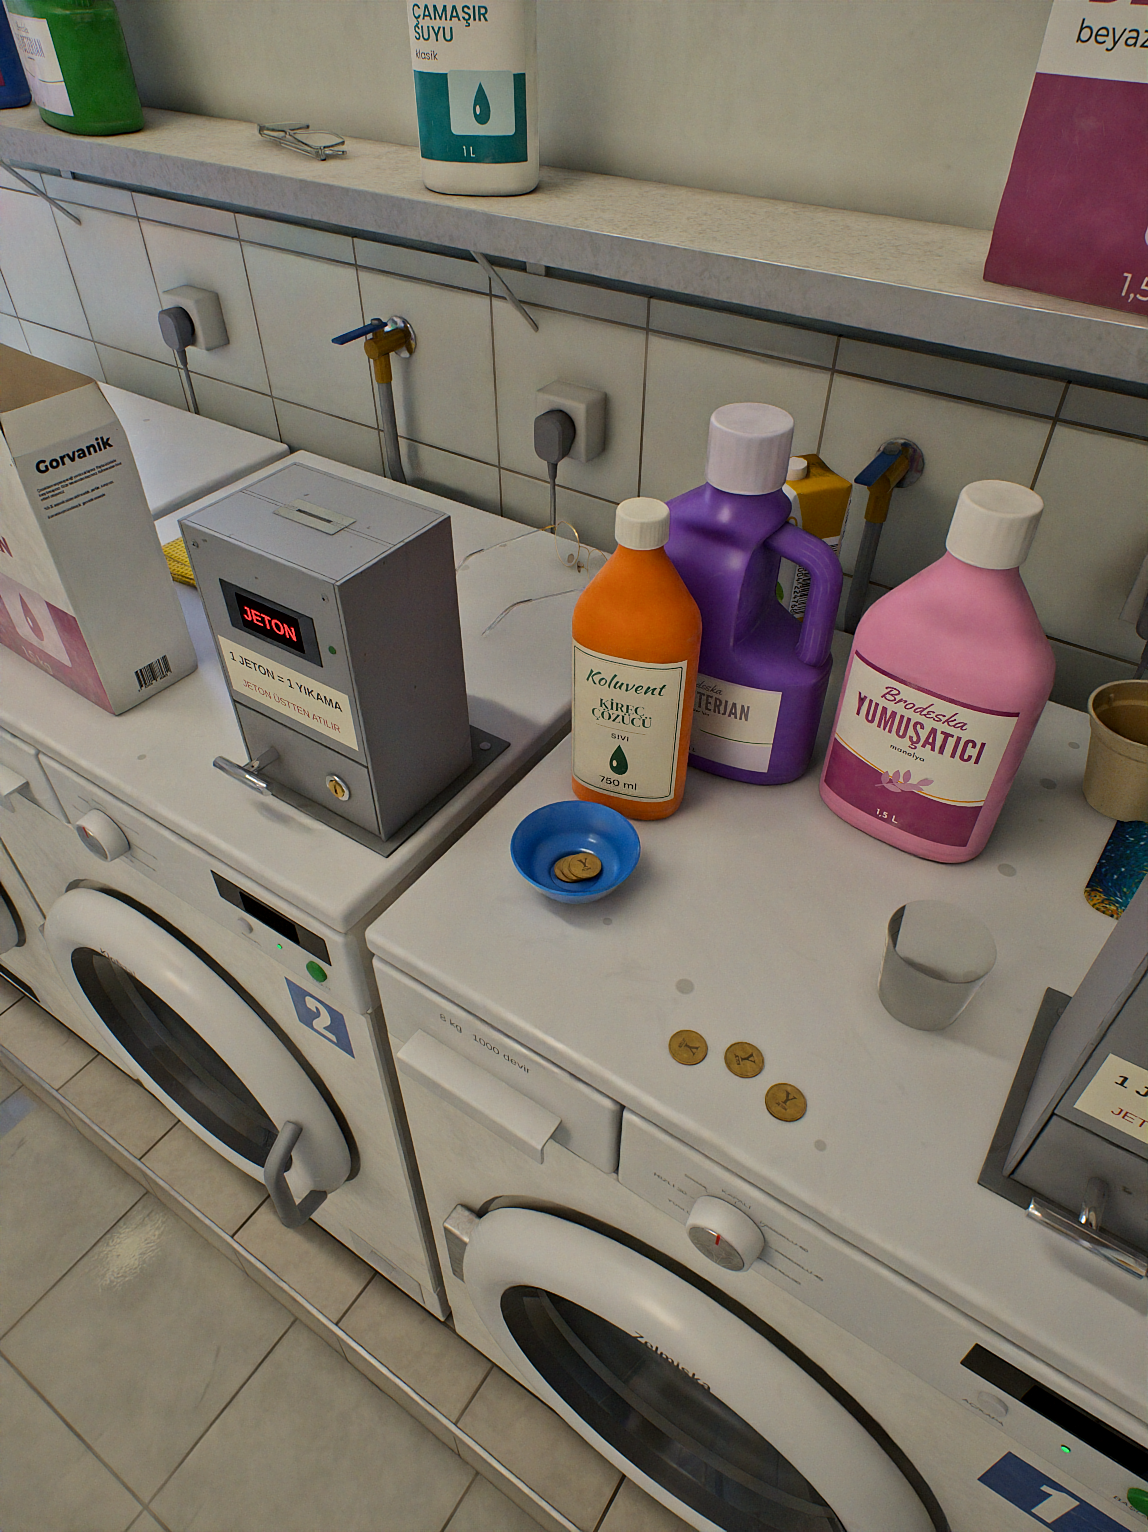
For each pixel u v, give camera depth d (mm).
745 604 707
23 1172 1556
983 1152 571
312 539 638
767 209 824
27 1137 1600
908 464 905
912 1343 573
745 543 678
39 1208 1514
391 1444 1285
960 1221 541
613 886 676
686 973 665
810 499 785
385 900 744
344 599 605
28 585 819
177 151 999
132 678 864
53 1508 1234
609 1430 961
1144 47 554
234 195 906
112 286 1426
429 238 811
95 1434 1293
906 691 665
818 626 713
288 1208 975
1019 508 583
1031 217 634
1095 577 874
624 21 841
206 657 936
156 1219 1502
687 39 822
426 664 706
